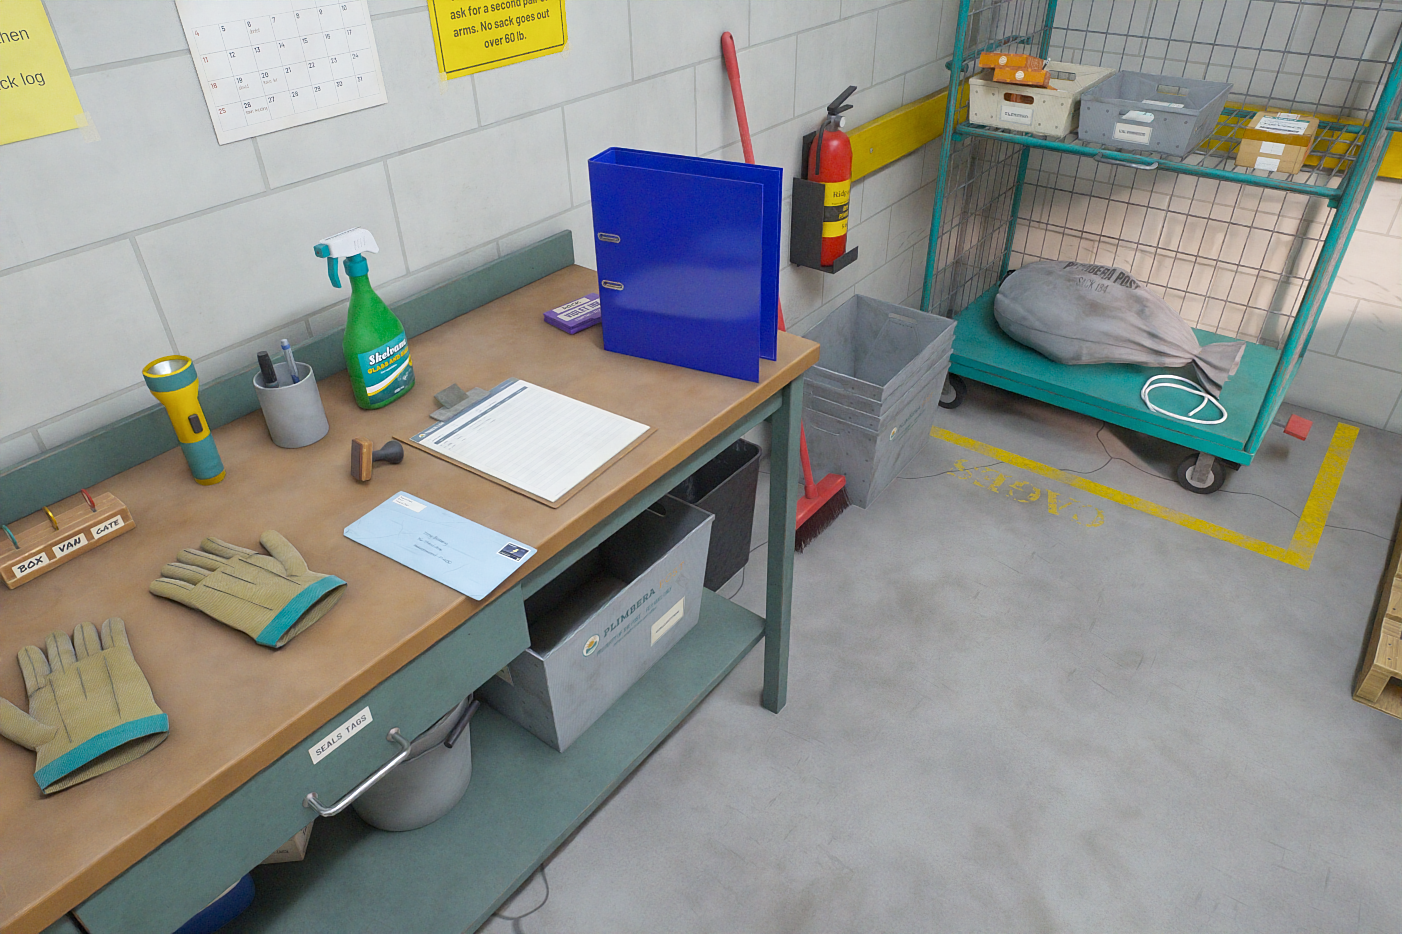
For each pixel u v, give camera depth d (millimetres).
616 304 1513
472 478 1278
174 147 1244
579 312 1660
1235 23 2726
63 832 839
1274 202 2876
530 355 1566
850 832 1843
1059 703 2098
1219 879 1749
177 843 893
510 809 1619
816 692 2136
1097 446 2935
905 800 1900
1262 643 2237
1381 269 2784
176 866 902
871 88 2656
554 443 1336
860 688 2144
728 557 2390
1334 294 2891
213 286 1350
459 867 1532
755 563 2506
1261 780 1924
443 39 1508
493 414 1403
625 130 1918
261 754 923
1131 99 2631
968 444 2954
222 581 1076
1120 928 1676
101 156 1180
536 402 1430
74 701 930
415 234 1596
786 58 2279
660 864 1793
